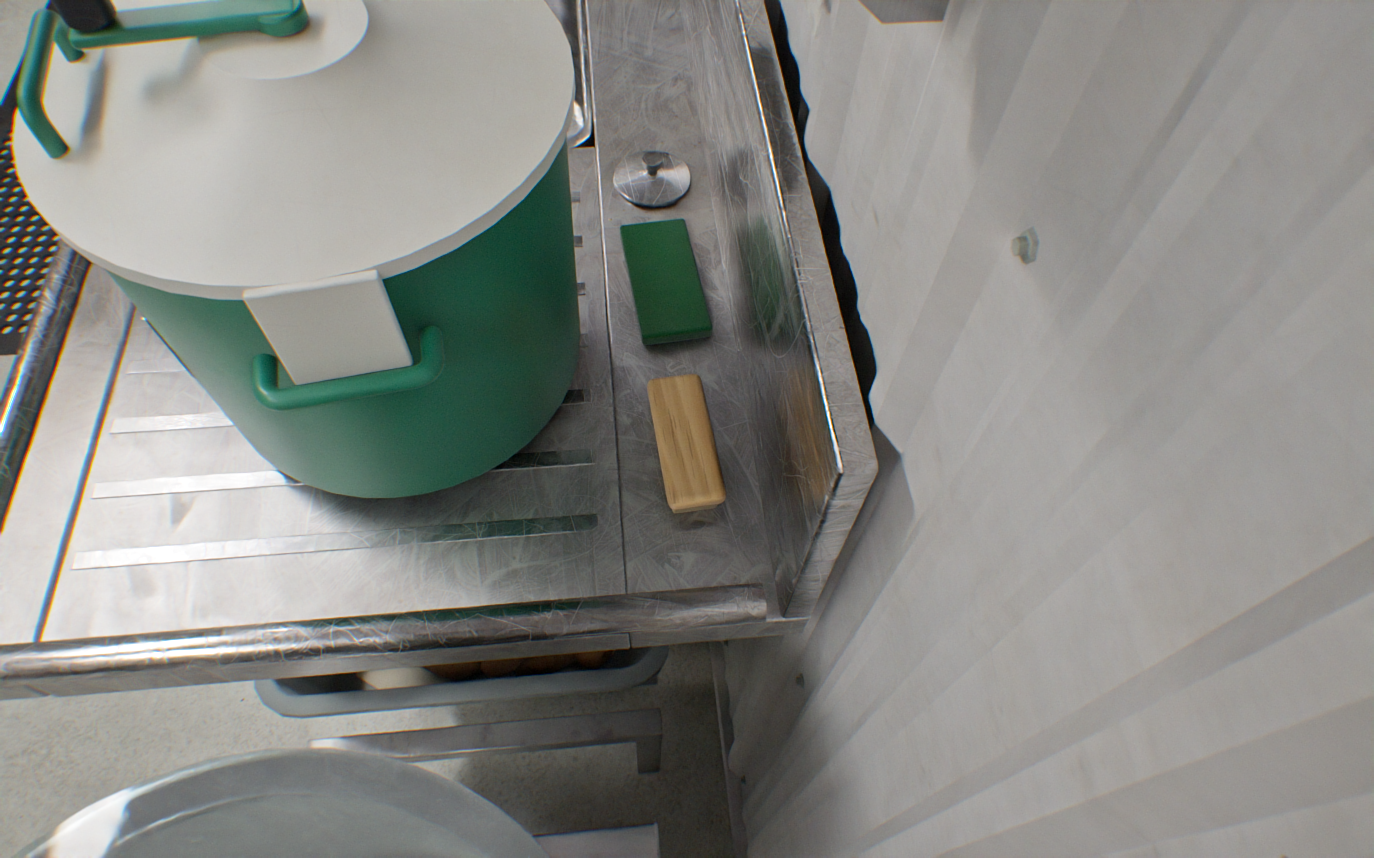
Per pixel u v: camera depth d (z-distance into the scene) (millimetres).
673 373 830
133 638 666
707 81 921
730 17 749
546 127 543
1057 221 330
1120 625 306
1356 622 188
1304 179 214
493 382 645
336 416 605
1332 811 219
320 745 1222
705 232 927
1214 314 248
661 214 939
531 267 598
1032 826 354
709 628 704
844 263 615
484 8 595
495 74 557
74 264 863
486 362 621
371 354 530
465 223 500
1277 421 228
